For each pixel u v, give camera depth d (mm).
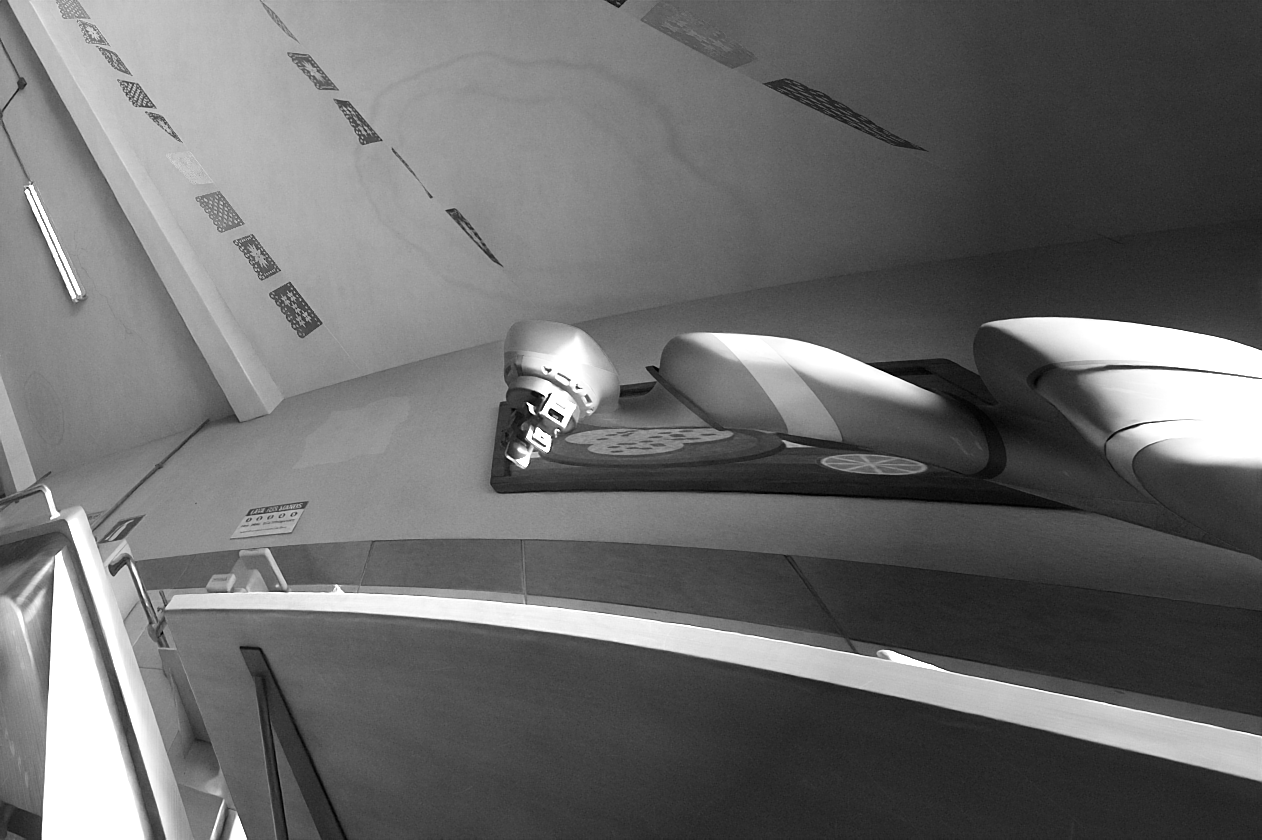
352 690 531
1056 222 1533
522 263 2070
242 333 2914
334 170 2538
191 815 842
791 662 373
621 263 1907
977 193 1574
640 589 866
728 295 1767
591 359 918
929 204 1604
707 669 384
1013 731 333
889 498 918
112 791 777
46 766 745
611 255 1920
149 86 3388
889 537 861
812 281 1687
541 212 2028
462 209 2186
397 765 511
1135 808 321
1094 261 1418
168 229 3129
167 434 3364
